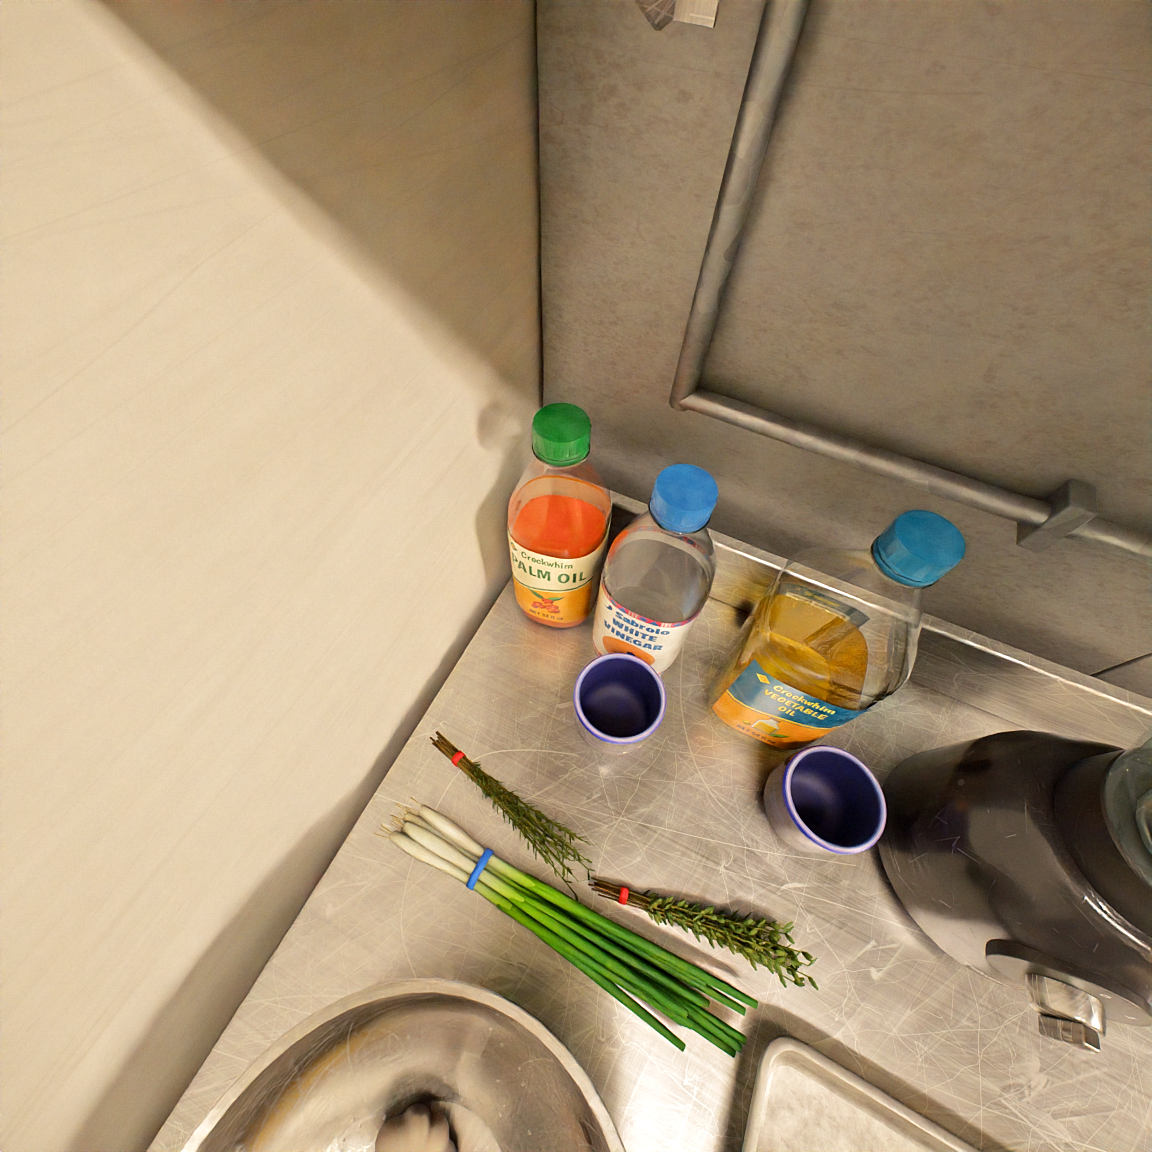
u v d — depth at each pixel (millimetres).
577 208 341
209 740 272
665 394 426
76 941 248
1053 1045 383
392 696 458
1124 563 368
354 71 203
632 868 429
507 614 544
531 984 388
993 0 213
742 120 253
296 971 388
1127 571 372
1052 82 222
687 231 323
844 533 457
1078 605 410
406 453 333
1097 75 216
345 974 388
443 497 401
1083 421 311
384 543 351
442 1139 330
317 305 227
